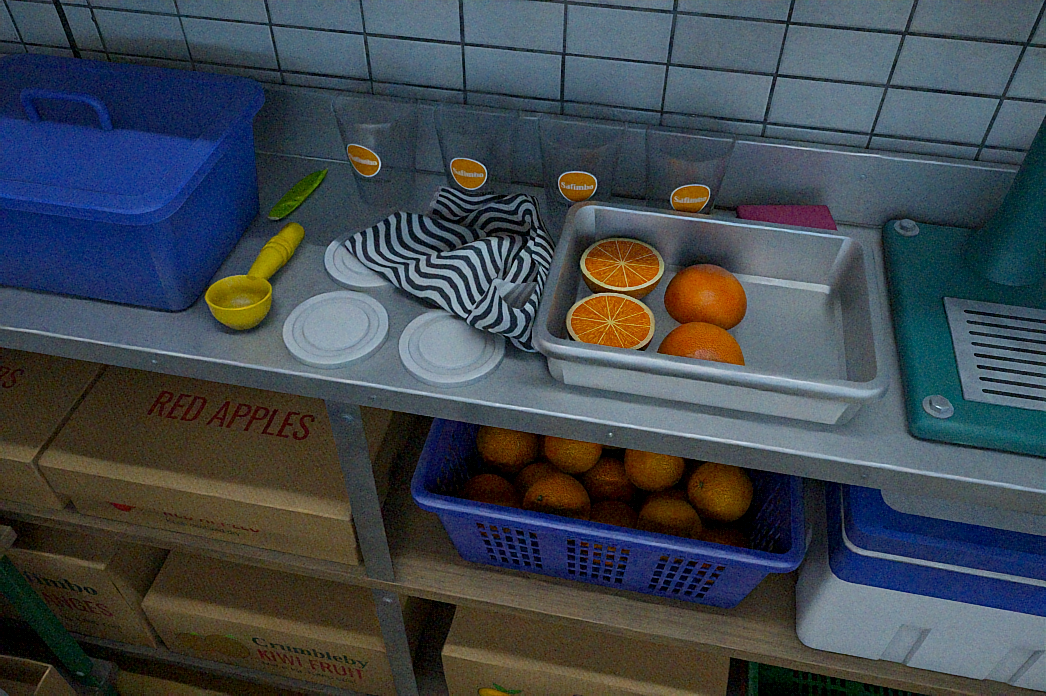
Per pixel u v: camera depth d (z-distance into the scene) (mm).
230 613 1192
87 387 1049
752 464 684
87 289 767
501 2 800
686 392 681
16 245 737
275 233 853
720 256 793
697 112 838
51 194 671
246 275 765
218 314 730
